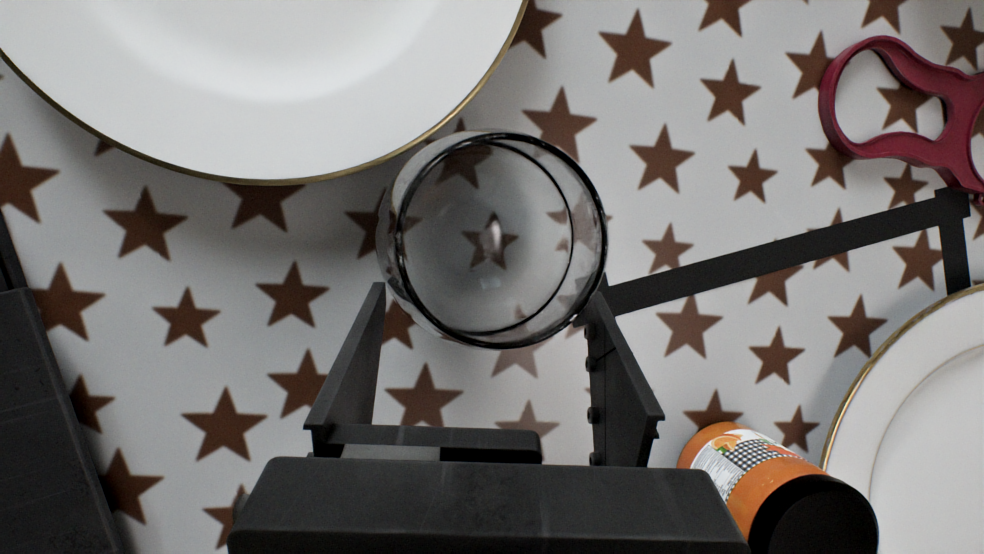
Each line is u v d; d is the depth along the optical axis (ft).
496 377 0.923
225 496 0.869
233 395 0.856
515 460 0.385
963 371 1.051
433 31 0.792
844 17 0.964
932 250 1.038
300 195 0.844
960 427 1.062
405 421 0.905
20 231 0.787
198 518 0.865
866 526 0.759
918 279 1.039
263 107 0.766
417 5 0.807
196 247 0.827
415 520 0.304
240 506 0.324
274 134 0.765
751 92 0.949
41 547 0.751
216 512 0.869
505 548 0.302
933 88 0.986
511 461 0.386
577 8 0.886
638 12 0.903
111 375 0.825
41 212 0.789
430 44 0.792
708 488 0.341
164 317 0.829
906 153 0.978
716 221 0.961
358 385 0.483
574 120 0.903
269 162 0.761
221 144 0.752
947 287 1.051
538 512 0.314
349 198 0.857
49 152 0.784
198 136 0.747
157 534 0.858
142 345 0.828
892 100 0.994
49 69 0.707
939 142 0.998
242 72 0.785
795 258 0.992
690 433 0.992
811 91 0.967
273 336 0.858
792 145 0.971
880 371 0.975
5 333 0.719
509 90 0.881
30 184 0.784
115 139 0.725
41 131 0.779
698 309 0.971
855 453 0.989
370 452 0.369
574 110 0.901
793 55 0.955
